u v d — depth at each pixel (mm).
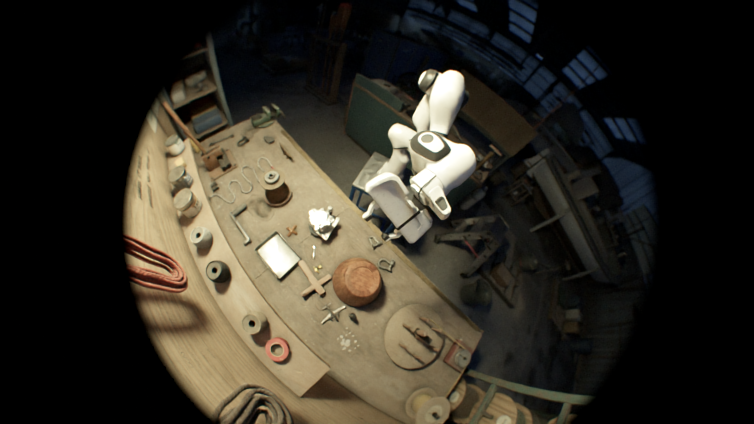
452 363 716
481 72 8851
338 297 730
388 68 2945
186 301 197
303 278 719
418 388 648
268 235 733
